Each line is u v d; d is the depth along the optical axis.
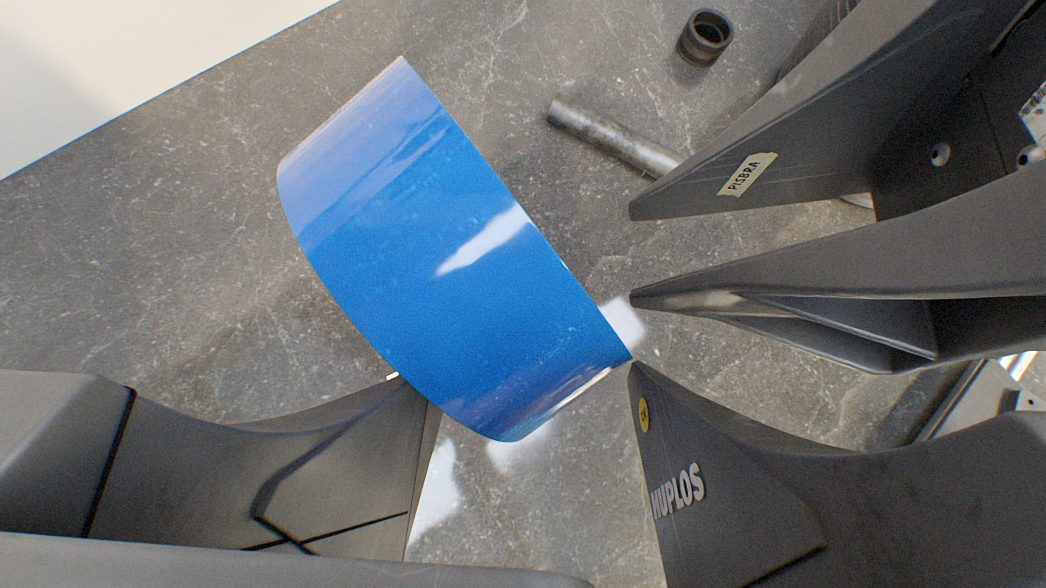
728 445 0.073
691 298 0.128
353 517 0.079
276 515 0.056
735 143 0.116
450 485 0.391
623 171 0.493
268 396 0.390
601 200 0.480
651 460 0.118
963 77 0.095
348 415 0.079
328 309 0.415
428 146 0.096
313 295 0.417
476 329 0.100
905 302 0.105
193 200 0.424
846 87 0.095
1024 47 0.080
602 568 0.390
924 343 0.101
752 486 0.065
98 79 0.397
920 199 0.113
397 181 0.096
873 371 0.120
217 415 0.381
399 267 0.096
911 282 0.075
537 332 0.103
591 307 0.104
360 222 0.097
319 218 0.100
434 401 0.105
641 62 0.535
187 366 0.387
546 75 0.512
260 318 0.405
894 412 0.463
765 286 0.100
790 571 0.057
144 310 0.394
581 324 0.106
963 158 0.097
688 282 0.120
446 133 0.095
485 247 0.095
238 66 0.466
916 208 0.115
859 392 0.463
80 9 0.348
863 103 0.100
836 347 0.125
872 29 0.088
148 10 0.381
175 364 0.386
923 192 0.112
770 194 0.139
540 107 0.500
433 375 0.102
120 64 0.399
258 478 0.053
